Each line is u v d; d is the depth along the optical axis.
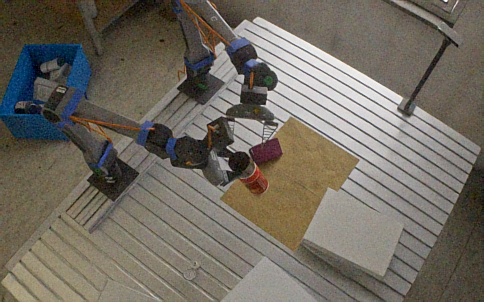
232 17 2.727
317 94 1.594
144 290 1.284
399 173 1.464
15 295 1.262
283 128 1.528
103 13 2.572
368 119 1.554
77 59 2.391
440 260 2.175
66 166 2.363
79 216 1.334
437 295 2.097
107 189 1.368
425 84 2.169
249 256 1.335
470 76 1.932
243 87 1.057
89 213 1.339
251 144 1.499
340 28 2.243
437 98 2.188
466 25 1.731
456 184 1.452
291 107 1.566
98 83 2.605
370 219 1.355
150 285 1.291
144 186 1.426
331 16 2.213
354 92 1.603
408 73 2.188
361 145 1.507
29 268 1.301
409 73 2.183
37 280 1.285
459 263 2.168
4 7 2.913
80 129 1.142
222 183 1.104
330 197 1.384
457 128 2.255
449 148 1.514
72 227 1.373
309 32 2.416
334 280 1.307
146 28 2.802
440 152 1.504
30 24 2.829
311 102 1.578
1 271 2.103
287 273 1.327
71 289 1.283
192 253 1.335
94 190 1.372
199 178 1.441
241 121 1.537
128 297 1.240
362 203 1.428
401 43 2.060
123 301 1.235
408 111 1.561
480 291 2.104
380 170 1.479
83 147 1.173
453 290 2.107
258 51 1.675
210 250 1.341
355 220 1.353
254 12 2.562
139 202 1.403
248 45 1.114
